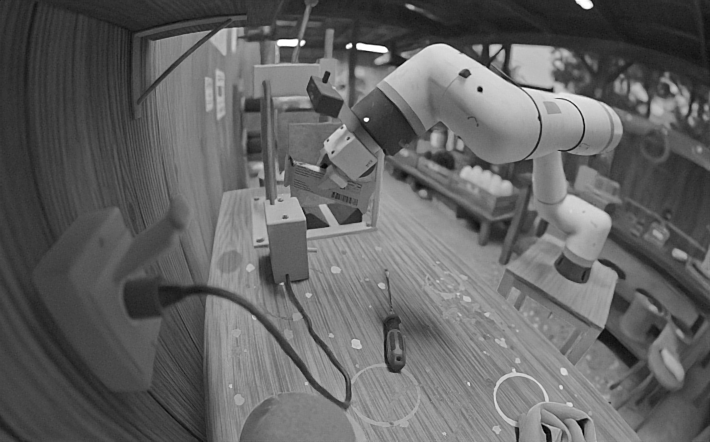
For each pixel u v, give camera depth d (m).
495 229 2.844
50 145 0.090
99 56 0.130
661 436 0.646
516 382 0.388
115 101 0.187
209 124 0.827
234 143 1.853
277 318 0.491
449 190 2.834
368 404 0.358
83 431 0.075
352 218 0.809
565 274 0.791
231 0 0.185
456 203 2.771
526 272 0.814
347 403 0.329
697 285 0.708
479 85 0.277
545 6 2.440
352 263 0.667
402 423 0.332
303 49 7.317
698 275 0.760
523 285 0.795
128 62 0.197
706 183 1.560
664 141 1.054
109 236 0.137
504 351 0.450
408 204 3.225
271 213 0.537
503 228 2.884
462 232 2.716
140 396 0.178
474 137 0.295
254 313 0.201
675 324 0.920
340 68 8.118
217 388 0.342
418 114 0.352
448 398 0.370
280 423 0.207
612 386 1.067
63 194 0.114
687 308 1.595
